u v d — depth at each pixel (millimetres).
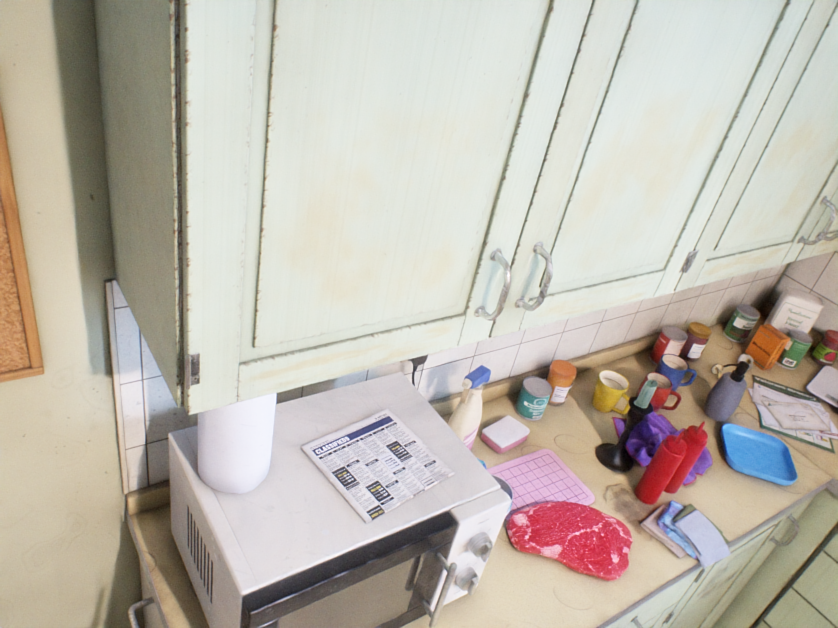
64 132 837
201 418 948
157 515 1271
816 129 1223
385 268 824
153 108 640
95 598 1368
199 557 1061
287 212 698
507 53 737
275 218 695
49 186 864
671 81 918
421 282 874
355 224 758
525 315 1048
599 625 1253
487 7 689
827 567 1807
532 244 954
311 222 723
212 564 990
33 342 960
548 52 765
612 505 1512
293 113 638
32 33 760
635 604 1315
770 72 1033
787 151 1210
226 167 630
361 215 755
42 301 947
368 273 813
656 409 1804
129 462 1200
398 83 683
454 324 962
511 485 1501
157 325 801
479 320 989
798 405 1972
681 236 1174
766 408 1935
